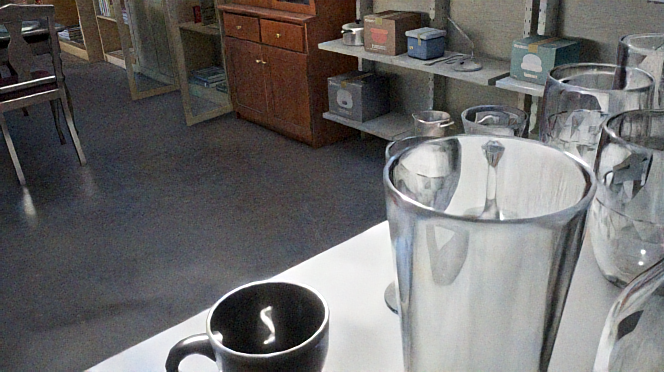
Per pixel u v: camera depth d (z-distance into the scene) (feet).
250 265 7.949
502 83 7.784
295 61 10.930
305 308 0.960
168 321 6.956
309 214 9.147
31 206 9.906
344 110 10.623
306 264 1.272
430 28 9.179
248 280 7.635
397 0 10.351
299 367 0.831
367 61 11.173
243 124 13.013
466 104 9.949
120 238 8.779
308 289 0.941
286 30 10.830
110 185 10.500
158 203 9.758
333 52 11.050
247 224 8.965
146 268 8.009
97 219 9.361
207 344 0.853
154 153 11.761
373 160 10.875
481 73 8.203
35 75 11.214
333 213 9.136
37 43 11.339
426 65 8.724
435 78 9.914
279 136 12.232
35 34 11.097
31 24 11.599
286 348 0.985
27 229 9.179
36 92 10.689
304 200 9.580
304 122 11.345
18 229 9.194
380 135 9.950
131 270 7.983
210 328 0.866
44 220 9.423
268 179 10.374
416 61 8.960
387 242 1.335
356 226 8.740
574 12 8.000
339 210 9.213
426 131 9.403
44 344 6.675
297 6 10.834
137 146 12.161
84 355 6.480
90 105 14.957
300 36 10.574
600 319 1.057
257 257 8.119
